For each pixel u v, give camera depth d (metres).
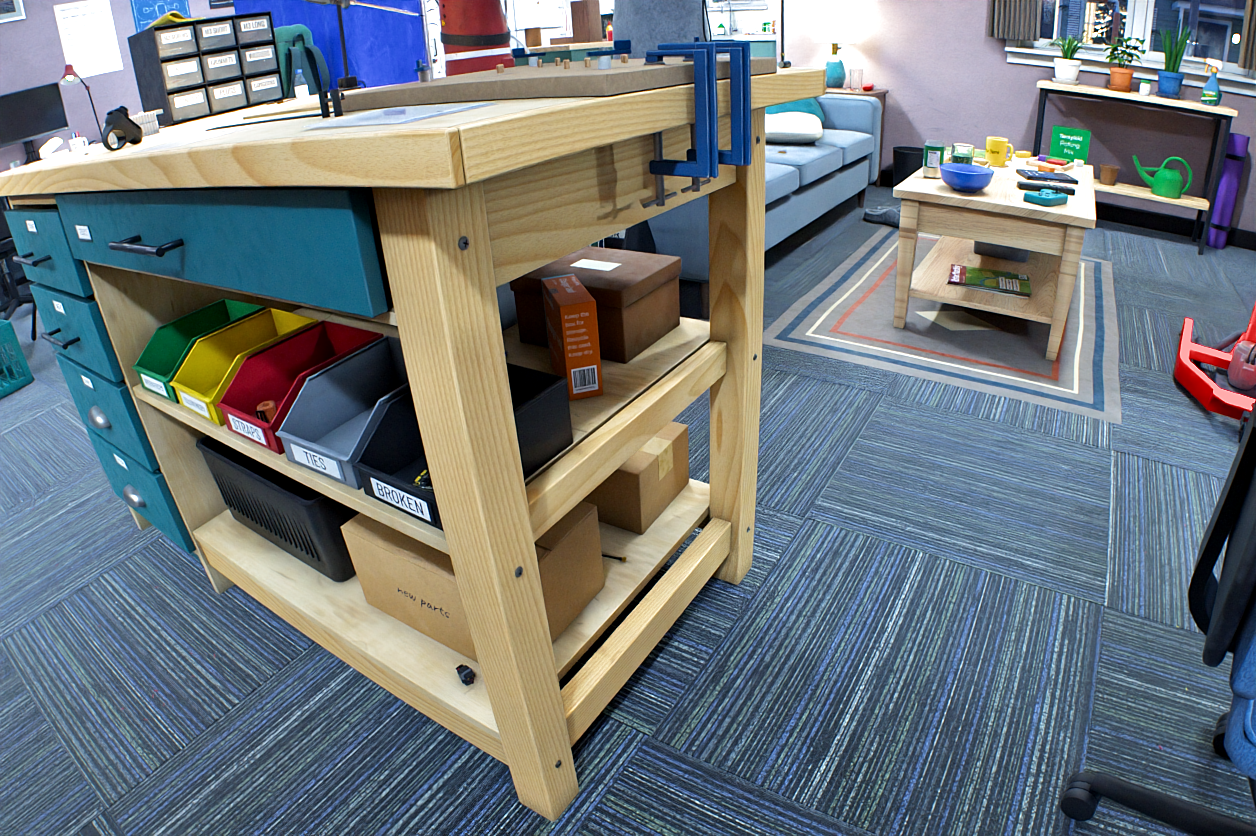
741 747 0.997
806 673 1.107
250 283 0.644
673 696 1.088
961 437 1.677
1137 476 1.484
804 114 3.040
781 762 0.969
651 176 0.756
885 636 1.159
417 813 0.921
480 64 1.312
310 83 3.454
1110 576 1.219
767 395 1.910
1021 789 0.878
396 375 0.971
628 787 0.951
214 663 1.166
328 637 1.060
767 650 1.157
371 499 0.764
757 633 1.191
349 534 0.985
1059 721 0.965
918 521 1.415
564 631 1.006
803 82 0.836
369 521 1.000
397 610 1.018
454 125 0.421
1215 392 1.618
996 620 1.161
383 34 3.346
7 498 1.672
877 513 1.448
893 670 1.094
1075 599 1.180
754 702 1.067
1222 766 0.841
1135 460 1.539
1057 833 0.811
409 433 0.805
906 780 0.919
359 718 1.067
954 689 1.047
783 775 0.950
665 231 2.257
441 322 0.539
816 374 2.003
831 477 1.570
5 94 3.402
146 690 1.105
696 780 0.955
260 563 1.159
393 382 0.970
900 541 1.366
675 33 0.865
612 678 0.982
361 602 1.071
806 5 3.893
